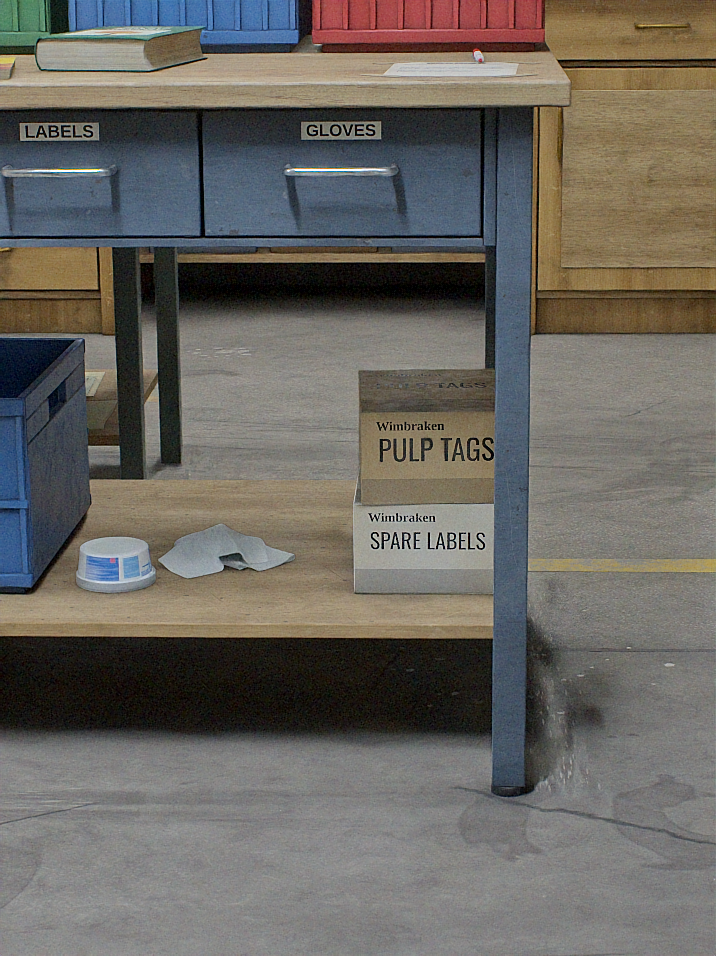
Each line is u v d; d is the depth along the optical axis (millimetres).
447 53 2825
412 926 2331
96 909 2377
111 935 2317
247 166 2486
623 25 5240
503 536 2578
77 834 2567
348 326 5578
